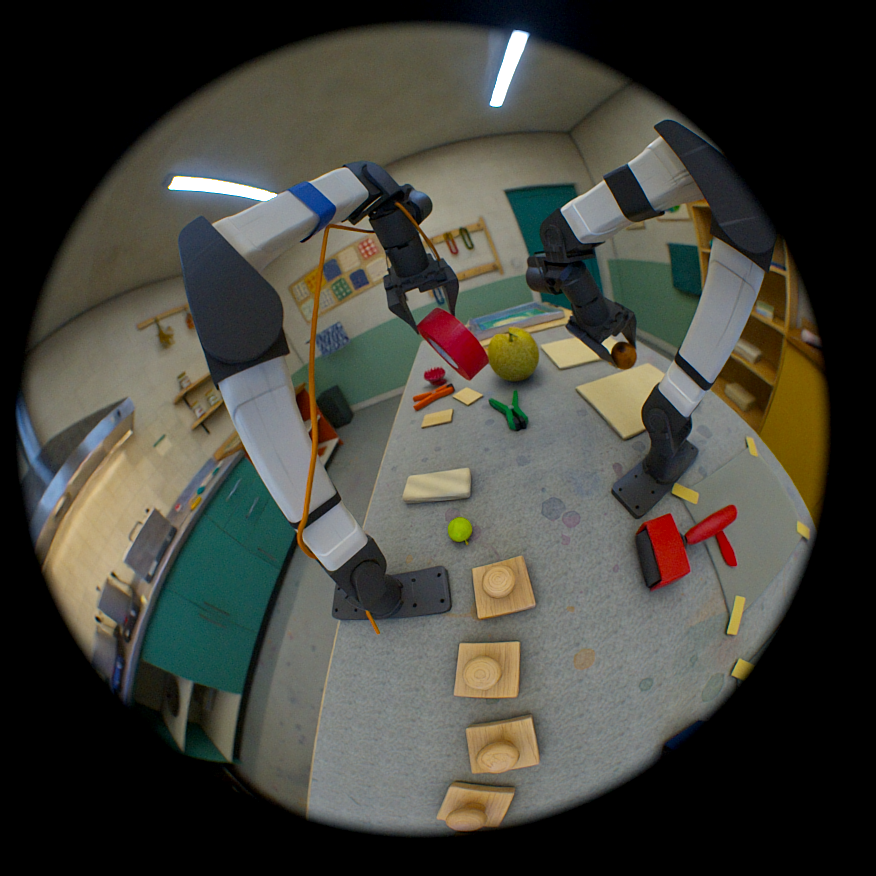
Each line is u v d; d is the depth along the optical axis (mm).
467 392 659
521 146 1063
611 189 91
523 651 165
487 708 118
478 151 1214
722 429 184
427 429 606
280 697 545
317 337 2462
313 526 180
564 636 157
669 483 204
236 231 92
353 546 203
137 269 514
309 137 588
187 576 663
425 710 133
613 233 146
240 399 125
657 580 126
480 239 1928
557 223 185
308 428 2282
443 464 478
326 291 2380
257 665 736
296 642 903
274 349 139
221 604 776
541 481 346
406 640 223
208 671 393
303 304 2478
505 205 1627
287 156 689
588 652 127
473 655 169
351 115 502
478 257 2061
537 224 1748
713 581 76
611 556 201
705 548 114
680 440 183
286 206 118
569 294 260
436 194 1637
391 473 522
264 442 147
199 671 341
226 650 605
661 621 99
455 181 1513
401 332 2688
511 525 311
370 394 3261
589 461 327
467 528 309
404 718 126
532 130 842
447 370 873
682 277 824
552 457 372
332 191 142
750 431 125
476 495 383
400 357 2891
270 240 119
